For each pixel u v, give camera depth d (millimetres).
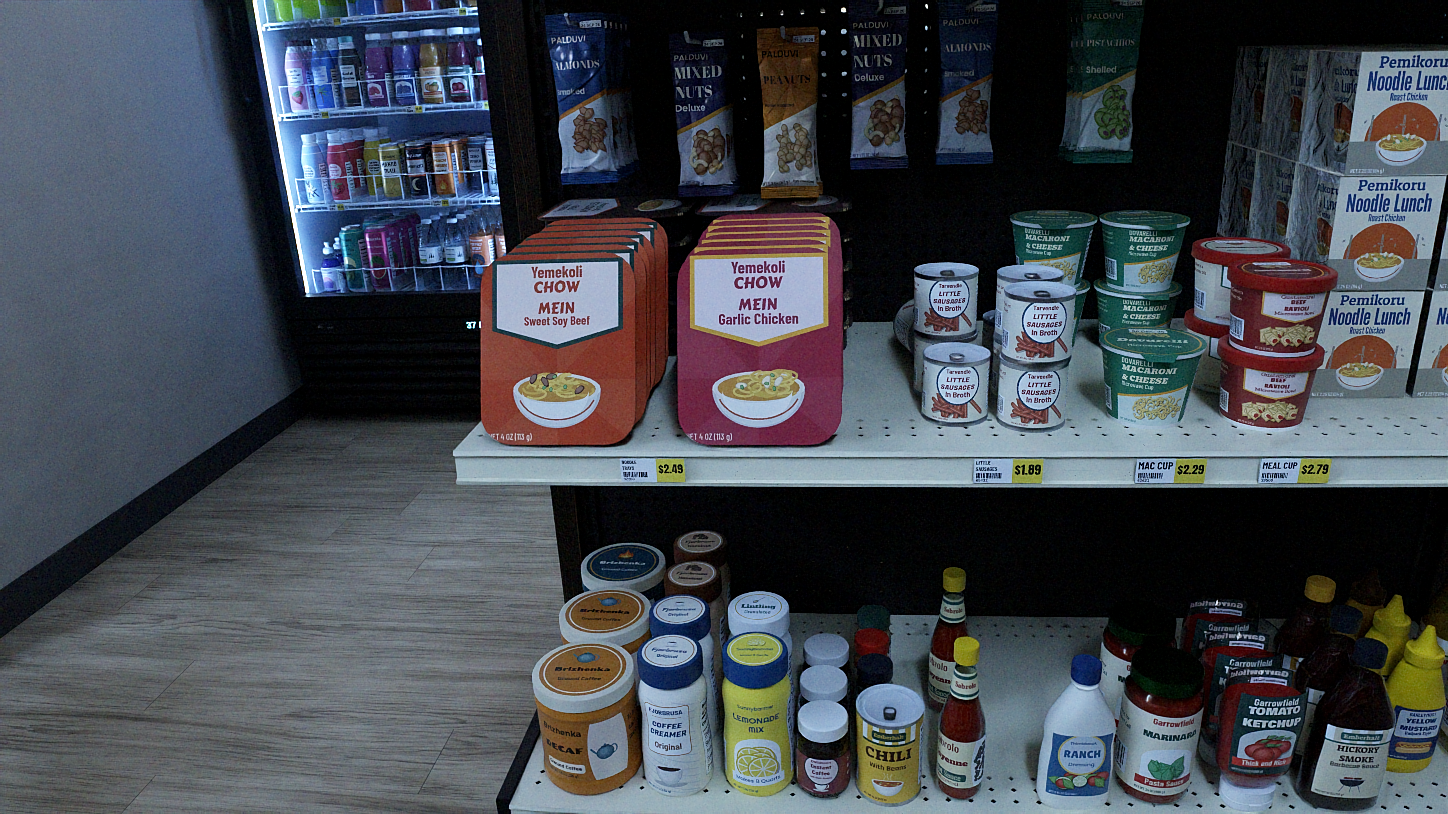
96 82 2164
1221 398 934
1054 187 1221
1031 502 1375
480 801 1431
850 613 1472
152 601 2012
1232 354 897
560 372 944
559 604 1939
